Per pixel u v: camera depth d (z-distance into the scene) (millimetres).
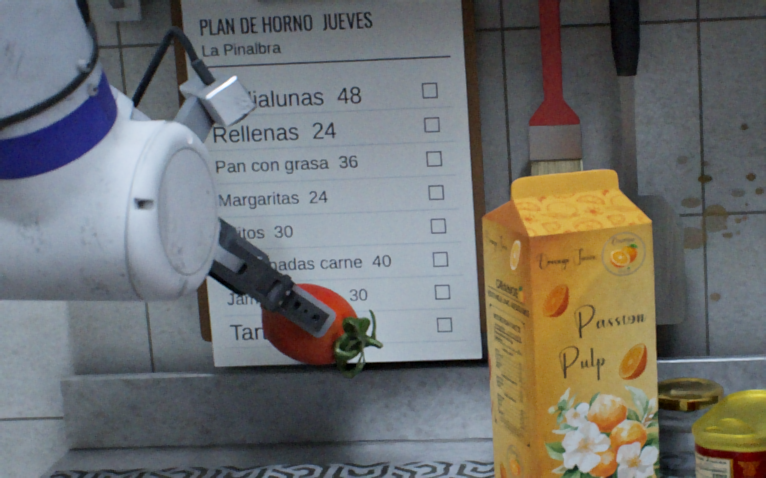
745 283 1261
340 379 1272
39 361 1310
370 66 1197
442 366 1267
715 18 1220
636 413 1085
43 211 848
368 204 1219
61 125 824
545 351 1051
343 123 1207
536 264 1038
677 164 1245
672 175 1247
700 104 1234
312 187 1219
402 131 1206
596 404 1072
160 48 1067
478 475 1186
